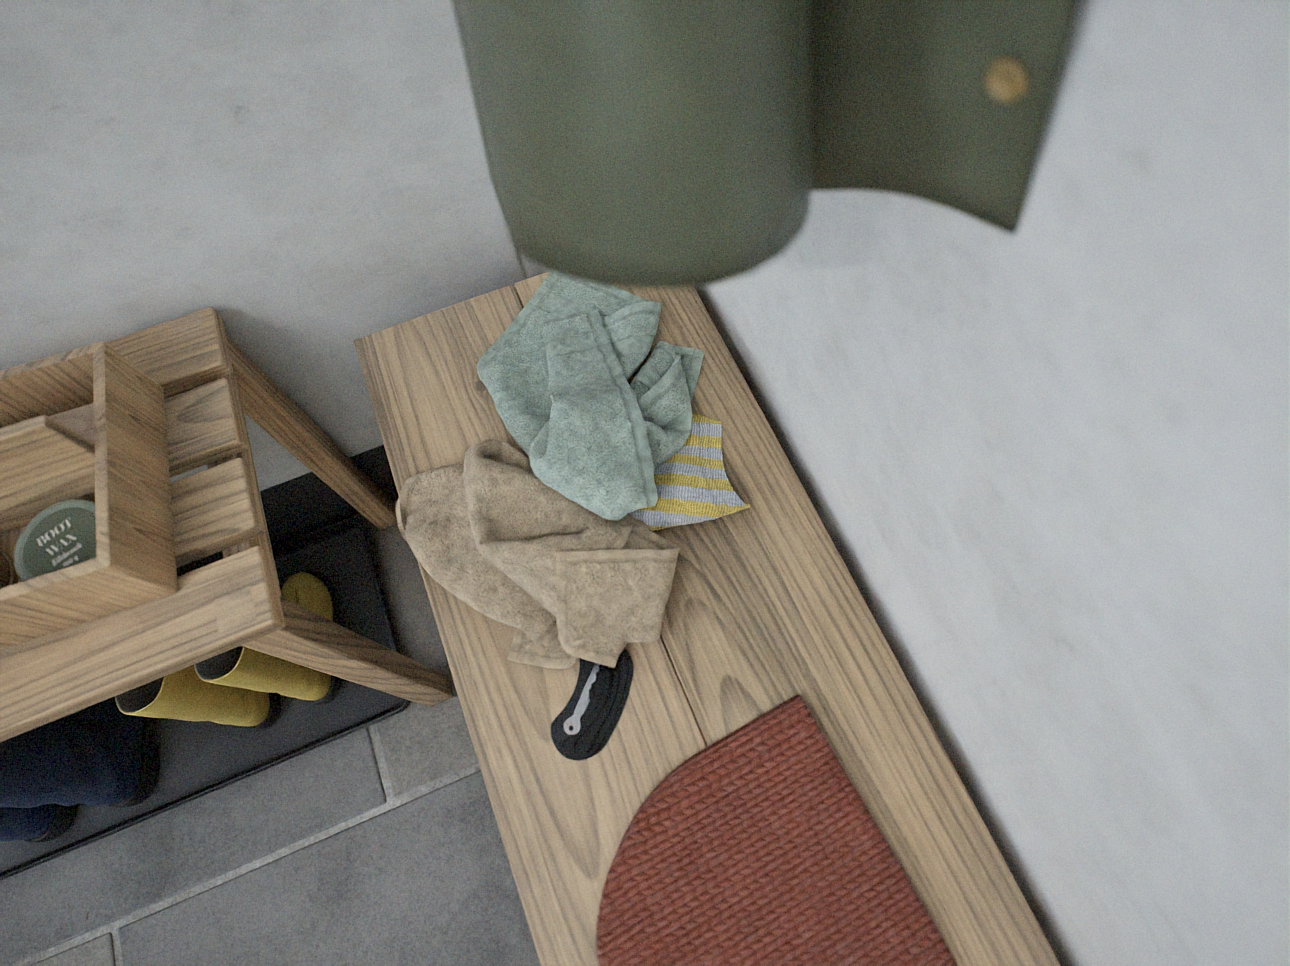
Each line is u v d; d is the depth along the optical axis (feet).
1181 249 0.747
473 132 2.078
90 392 1.950
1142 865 1.249
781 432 2.269
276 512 3.352
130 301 2.086
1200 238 0.722
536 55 0.717
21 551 1.743
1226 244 0.699
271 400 2.499
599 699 1.863
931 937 1.623
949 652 1.691
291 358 2.553
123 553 1.662
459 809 3.117
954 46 0.831
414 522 2.021
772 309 1.938
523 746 1.827
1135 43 0.707
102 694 1.745
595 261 0.876
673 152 0.725
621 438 1.957
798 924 1.640
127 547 1.683
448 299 2.625
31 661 1.761
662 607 1.850
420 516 2.039
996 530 1.298
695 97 0.688
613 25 0.649
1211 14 0.629
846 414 1.739
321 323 2.470
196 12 1.541
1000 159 0.898
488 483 1.912
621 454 1.943
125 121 1.669
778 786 1.754
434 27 1.778
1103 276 0.857
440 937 2.925
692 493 2.021
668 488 2.028
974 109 0.874
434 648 3.396
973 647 1.562
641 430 1.966
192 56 1.611
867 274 1.389
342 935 2.930
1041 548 1.187
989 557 1.357
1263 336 0.698
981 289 1.082
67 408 1.972
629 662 1.901
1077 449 1.015
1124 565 1.012
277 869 3.029
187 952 2.908
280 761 3.118
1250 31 0.604
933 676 1.839
